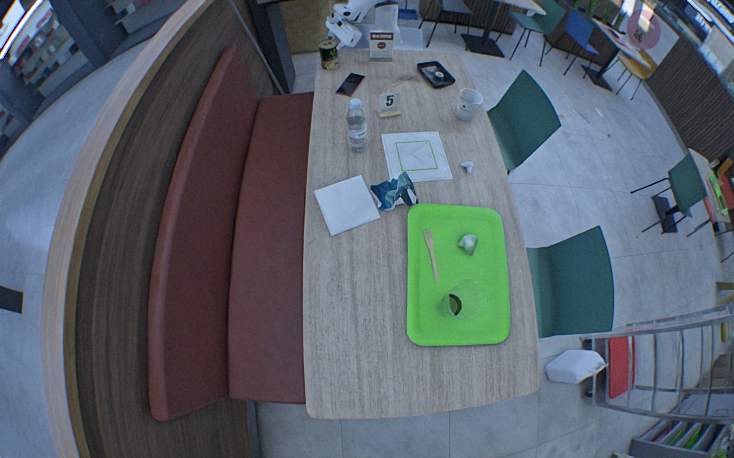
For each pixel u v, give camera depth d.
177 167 0.748
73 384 0.286
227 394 0.908
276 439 1.217
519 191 1.671
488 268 0.754
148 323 0.598
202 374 0.765
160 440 0.527
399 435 1.235
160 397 0.537
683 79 1.471
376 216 0.805
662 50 1.625
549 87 2.066
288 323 0.991
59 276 0.330
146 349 0.591
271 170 1.194
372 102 0.952
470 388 0.655
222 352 0.932
